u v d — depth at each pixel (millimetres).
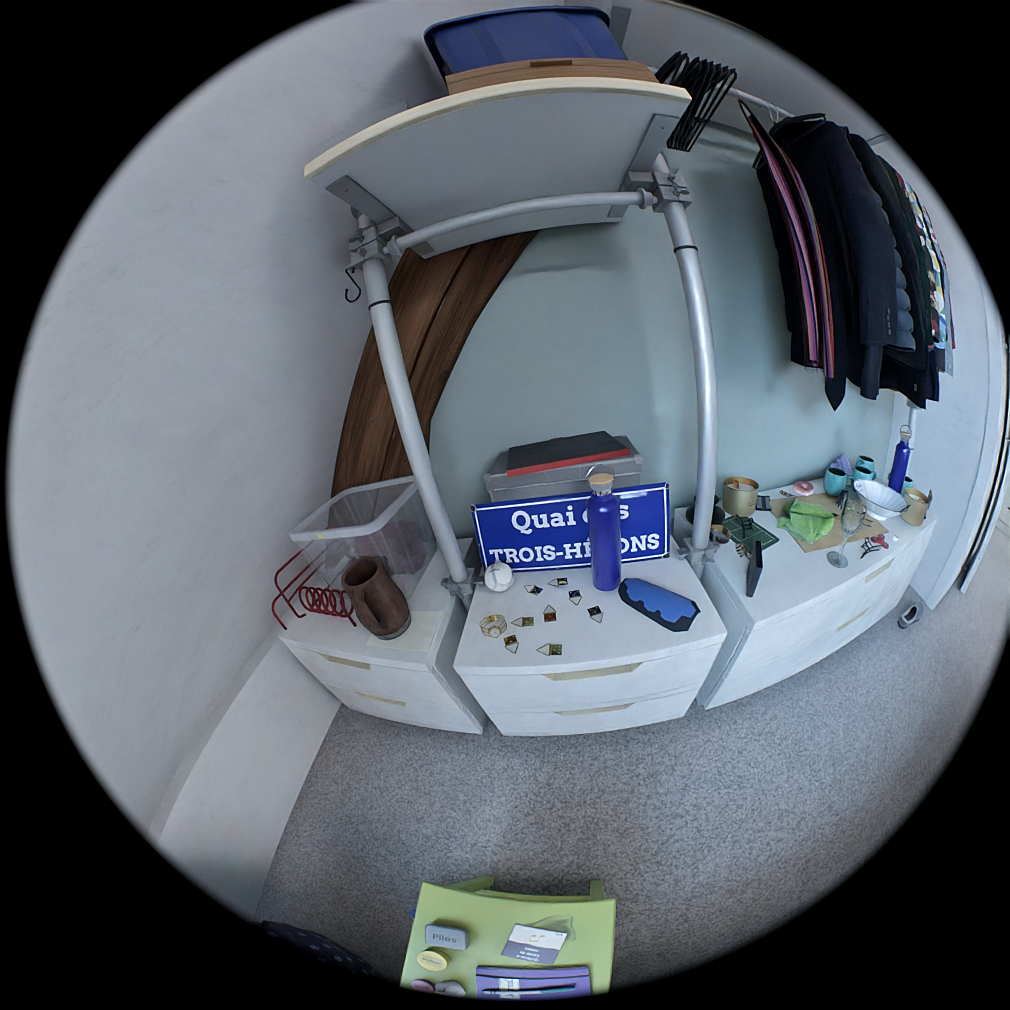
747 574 523
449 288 680
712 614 468
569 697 528
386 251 415
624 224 569
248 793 265
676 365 730
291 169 163
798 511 606
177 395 226
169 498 262
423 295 672
